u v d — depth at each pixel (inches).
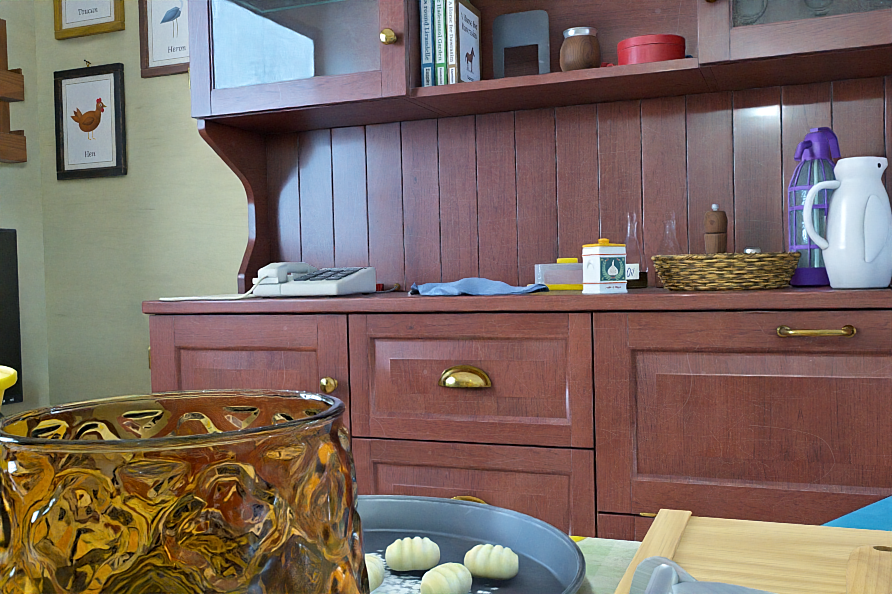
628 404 60.06
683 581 5.58
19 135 96.17
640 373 59.96
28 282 100.13
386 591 15.85
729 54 62.72
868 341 54.53
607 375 60.51
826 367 55.61
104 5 97.09
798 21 61.14
